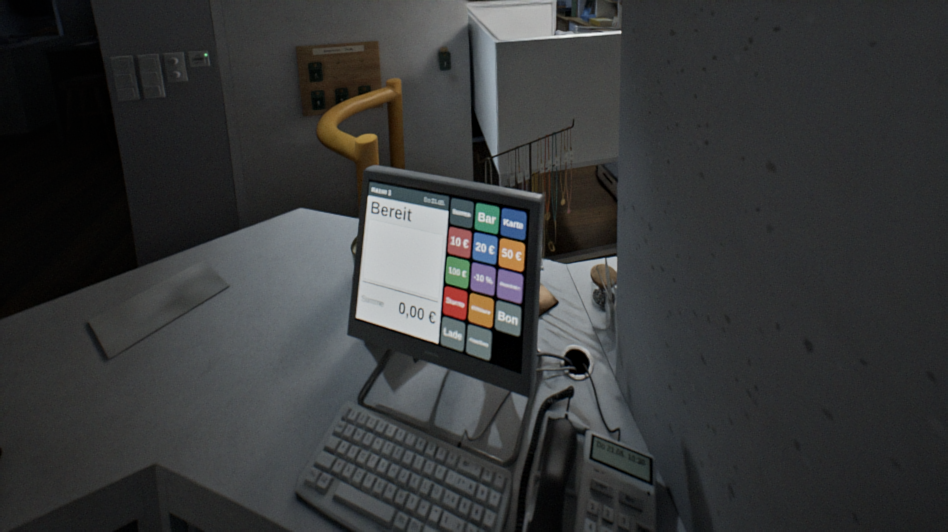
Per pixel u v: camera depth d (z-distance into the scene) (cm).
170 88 214.5
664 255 61.2
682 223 56.4
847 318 35.8
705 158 50.9
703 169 51.4
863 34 32.7
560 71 191.2
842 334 36.4
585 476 64.1
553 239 254.6
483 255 70.0
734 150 46.2
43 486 69.8
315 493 65.3
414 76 244.3
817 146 36.9
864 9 32.5
